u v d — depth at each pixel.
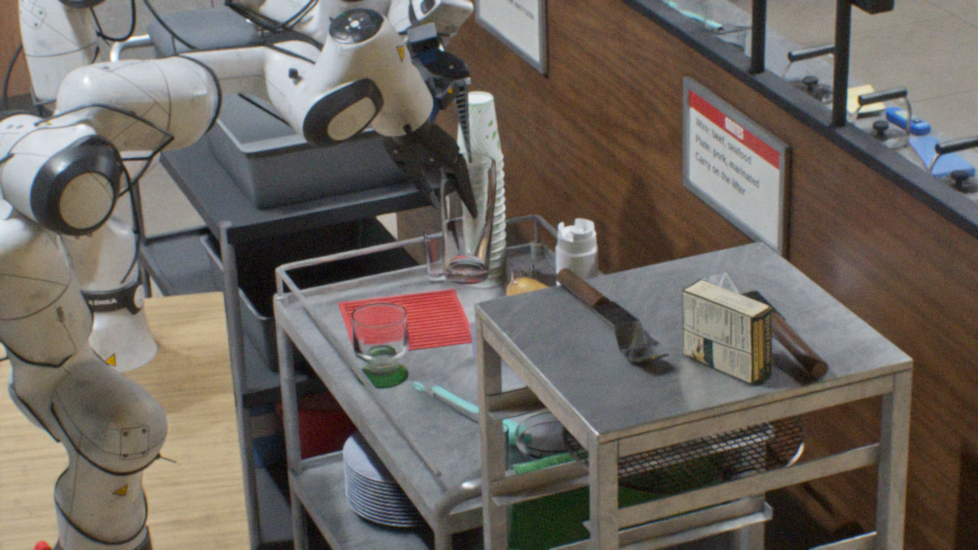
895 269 3.113
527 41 4.206
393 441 3.377
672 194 3.752
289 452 3.916
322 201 4.185
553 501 3.125
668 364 2.597
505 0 4.269
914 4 7.575
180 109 2.673
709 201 3.594
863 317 3.225
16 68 6.771
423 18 3.260
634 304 2.738
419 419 3.434
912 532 3.219
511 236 4.517
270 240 4.625
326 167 4.164
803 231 3.343
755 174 3.437
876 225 3.138
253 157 4.094
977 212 2.925
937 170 4.051
